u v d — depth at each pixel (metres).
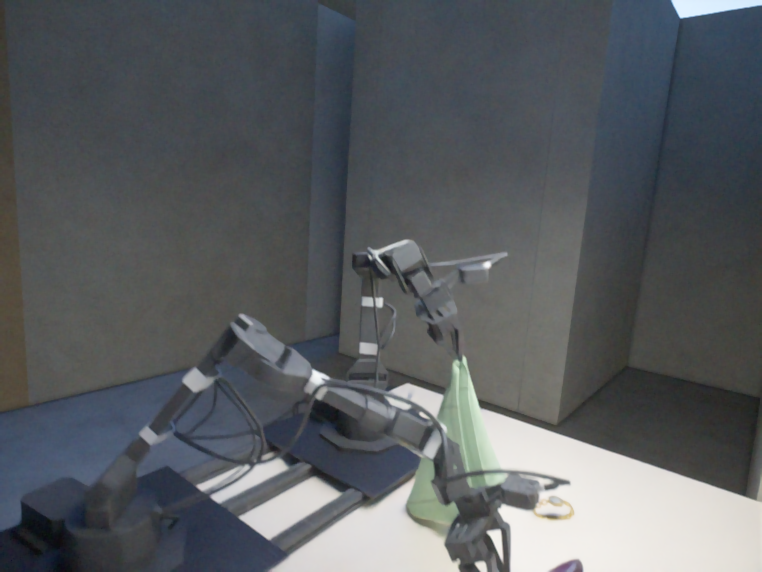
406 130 4.131
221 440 3.027
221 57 3.989
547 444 1.290
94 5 3.246
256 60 4.241
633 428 3.574
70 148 3.268
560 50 3.275
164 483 0.952
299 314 5.096
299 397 3.754
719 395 4.376
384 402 1.201
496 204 3.667
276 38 4.361
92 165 3.386
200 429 3.150
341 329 4.845
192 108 3.869
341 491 1.024
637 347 4.955
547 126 3.373
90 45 3.264
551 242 3.427
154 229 3.788
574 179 3.289
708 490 1.116
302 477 1.044
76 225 3.368
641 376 4.770
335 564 0.818
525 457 1.214
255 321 0.735
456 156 3.848
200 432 3.111
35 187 3.152
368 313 1.172
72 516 0.719
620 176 3.774
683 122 4.533
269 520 0.918
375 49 4.265
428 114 3.978
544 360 3.536
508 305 3.678
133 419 3.229
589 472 1.162
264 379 0.659
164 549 0.765
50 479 2.520
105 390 3.660
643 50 3.718
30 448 2.801
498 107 3.589
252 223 4.472
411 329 4.286
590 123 3.193
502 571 0.738
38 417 3.175
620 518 0.992
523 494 0.659
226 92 4.072
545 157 3.401
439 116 3.914
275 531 0.889
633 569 0.850
